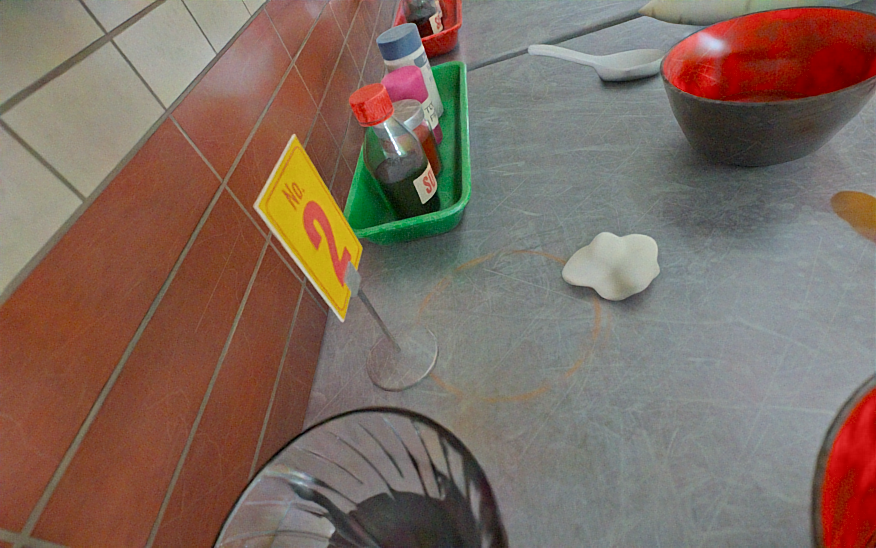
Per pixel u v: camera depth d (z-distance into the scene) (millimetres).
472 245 390
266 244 380
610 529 220
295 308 402
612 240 303
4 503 172
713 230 323
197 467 262
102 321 226
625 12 616
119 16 281
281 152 440
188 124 320
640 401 257
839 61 335
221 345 303
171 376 259
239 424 303
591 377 275
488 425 275
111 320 231
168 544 234
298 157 235
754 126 299
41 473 186
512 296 338
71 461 198
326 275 242
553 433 260
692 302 289
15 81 211
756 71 377
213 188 330
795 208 314
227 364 304
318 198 248
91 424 210
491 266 366
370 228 384
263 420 327
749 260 297
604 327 296
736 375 250
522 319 321
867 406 148
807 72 356
